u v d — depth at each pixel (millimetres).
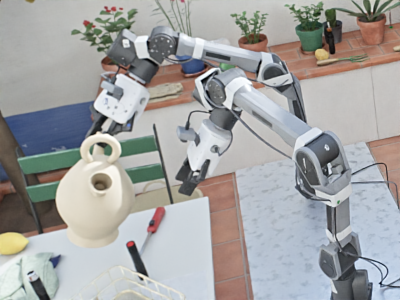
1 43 2976
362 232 1658
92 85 3205
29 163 1990
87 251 1661
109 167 1425
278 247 1632
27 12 2941
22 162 1983
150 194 2838
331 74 3097
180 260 1603
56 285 1542
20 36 2985
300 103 1638
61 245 1690
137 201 2810
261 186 1871
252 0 3223
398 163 3179
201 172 1380
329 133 1253
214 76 1400
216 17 3213
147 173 2064
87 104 3247
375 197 1783
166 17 2931
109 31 2786
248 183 1890
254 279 1538
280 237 1665
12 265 1603
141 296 1498
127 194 1460
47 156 1991
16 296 1509
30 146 3272
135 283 1473
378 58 3133
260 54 1591
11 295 1518
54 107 3205
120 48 1454
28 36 2996
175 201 2885
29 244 1704
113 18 3067
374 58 3137
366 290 1423
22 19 2950
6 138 2673
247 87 1313
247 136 3136
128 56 1466
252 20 3034
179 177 1463
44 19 2978
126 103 1472
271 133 3167
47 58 3073
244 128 3108
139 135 2965
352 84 3160
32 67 3073
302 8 3322
